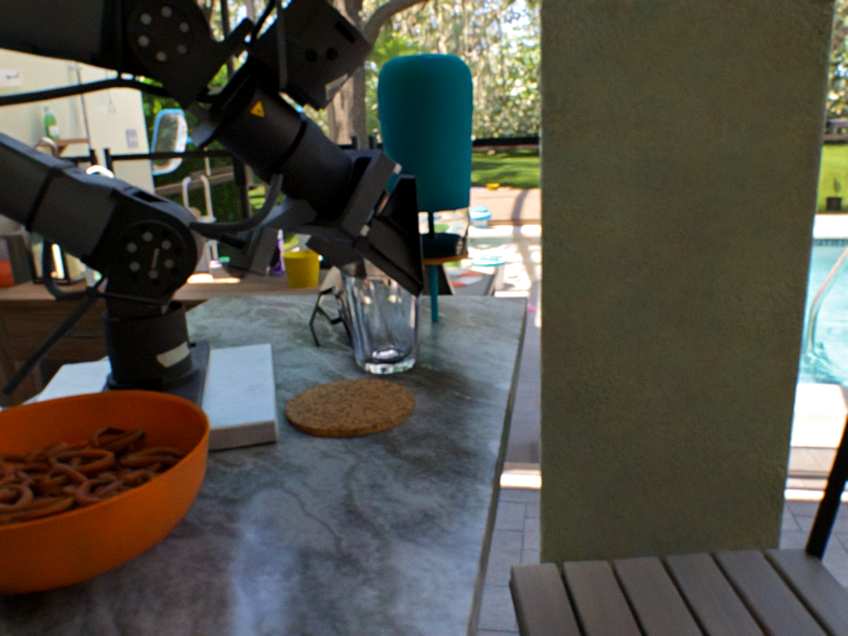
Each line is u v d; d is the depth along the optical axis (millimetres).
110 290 506
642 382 1030
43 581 318
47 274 530
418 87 672
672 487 1067
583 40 917
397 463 469
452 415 539
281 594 344
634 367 1026
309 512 415
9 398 2563
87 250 503
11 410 427
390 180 724
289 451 493
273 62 496
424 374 626
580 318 1020
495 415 535
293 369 654
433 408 553
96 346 2206
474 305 839
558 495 1104
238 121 497
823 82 880
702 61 898
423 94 673
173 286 522
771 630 755
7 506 356
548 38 924
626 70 918
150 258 505
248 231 542
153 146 4707
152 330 528
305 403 559
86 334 2158
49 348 517
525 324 825
